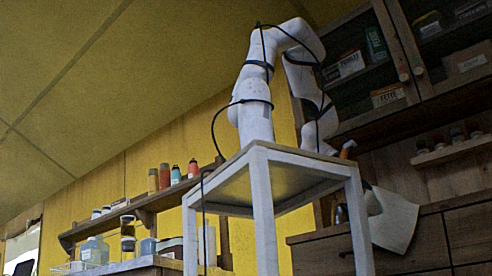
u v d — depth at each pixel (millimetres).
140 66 2446
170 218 2571
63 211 4023
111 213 2769
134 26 2215
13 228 5274
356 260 753
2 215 5386
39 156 3837
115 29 2288
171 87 2483
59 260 3900
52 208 4276
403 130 1217
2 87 3201
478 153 1019
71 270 2498
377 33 1261
